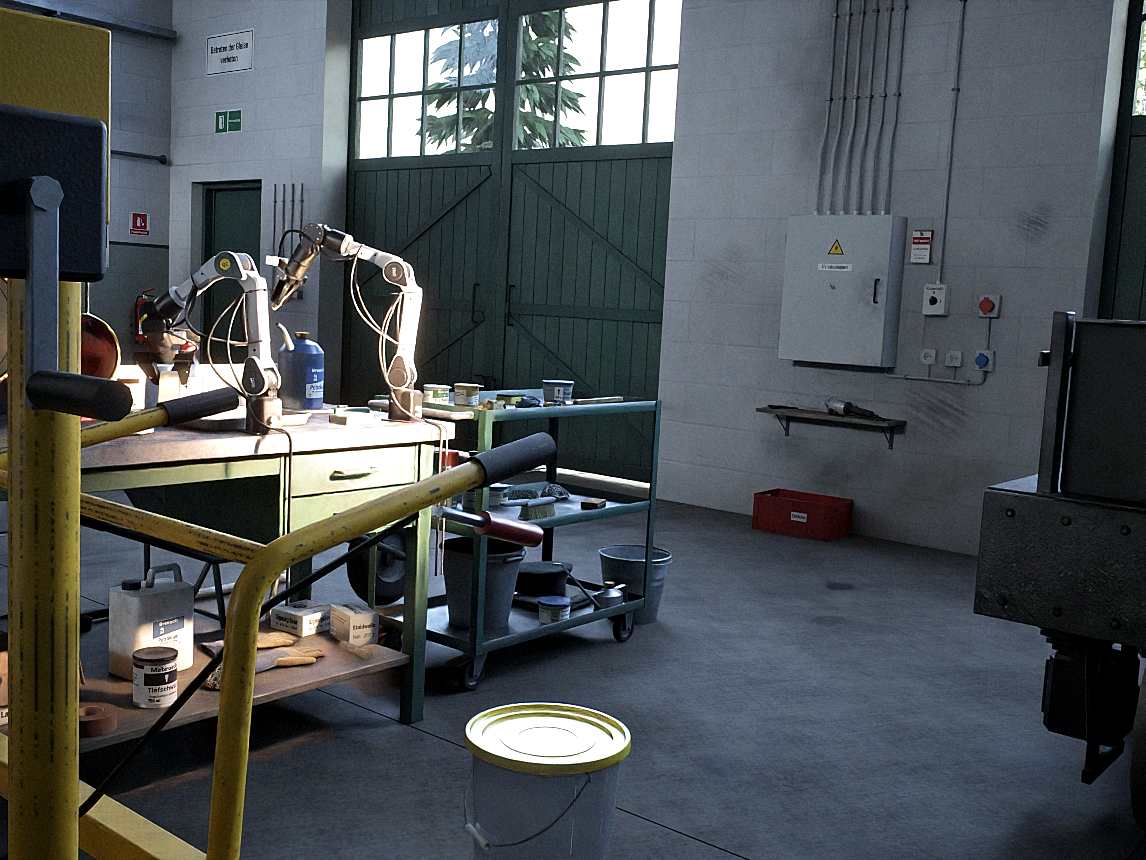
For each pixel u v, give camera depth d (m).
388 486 3.152
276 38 9.589
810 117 6.566
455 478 1.188
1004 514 2.462
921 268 6.201
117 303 10.427
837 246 6.296
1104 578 2.341
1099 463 2.425
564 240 8.130
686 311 7.165
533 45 23.045
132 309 10.544
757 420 6.886
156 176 10.583
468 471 1.203
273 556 1.024
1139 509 2.311
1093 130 5.619
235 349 10.532
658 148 7.567
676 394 7.244
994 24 5.892
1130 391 2.380
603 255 7.919
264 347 2.789
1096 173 5.621
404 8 9.028
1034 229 5.819
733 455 7.004
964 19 5.987
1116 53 5.655
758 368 6.864
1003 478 5.982
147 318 2.801
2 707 2.616
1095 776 2.861
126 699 2.824
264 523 2.916
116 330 10.448
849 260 6.256
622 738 2.263
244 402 3.312
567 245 8.115
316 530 1.060
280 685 2.980
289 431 2.868
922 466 6.254
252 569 1.015
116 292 10.408
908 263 6.245
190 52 10.378
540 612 3.922
